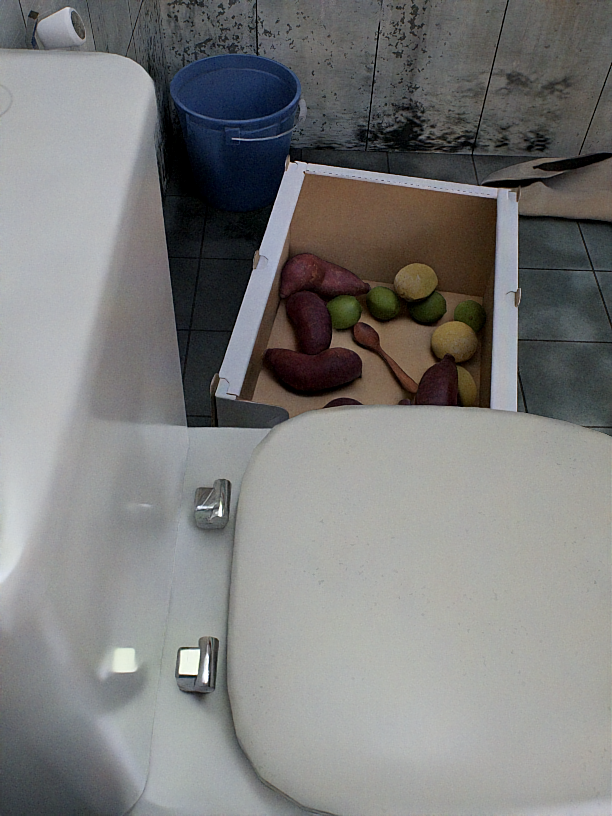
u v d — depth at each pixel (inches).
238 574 25.23
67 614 13.12
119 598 17.54
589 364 55.24
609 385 54.08
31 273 14.05
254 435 30.89
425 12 60.69
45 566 11.25
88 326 13.60
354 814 21.20
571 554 25.86
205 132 58.10
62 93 17.79
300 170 51.99
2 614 10.52
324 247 57.91
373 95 66.25
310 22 61.38
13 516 11.04
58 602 12.54
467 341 53.11
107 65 18.71
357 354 51.50
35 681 12.80
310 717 22.38
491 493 27.25
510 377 41.14
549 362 55.23
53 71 18.37
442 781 21.51
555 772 21.75
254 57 62.57
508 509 26.86
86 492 14.11
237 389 39.97
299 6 60.40
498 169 69.54
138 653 20.35
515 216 49.65
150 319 20.25
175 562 27.34
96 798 19.57
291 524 26.22
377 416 29.40
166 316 23.02
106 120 17.22
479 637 23.96
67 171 15.97
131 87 18.19
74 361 12.97
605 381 54.30
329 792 21.34
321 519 26.35
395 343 55.69
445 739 22.13
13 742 14.83
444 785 21.46
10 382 12.46
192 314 56.94
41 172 15.92
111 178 16.02
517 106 66.95
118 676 17.76
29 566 10.82
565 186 67.65
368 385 53.15
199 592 26.67
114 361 16.07
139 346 18.83
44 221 14.96
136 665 20.11
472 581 25.12
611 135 69.10
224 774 23.12
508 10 60.52
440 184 51.49
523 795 21.39
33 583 10.91
